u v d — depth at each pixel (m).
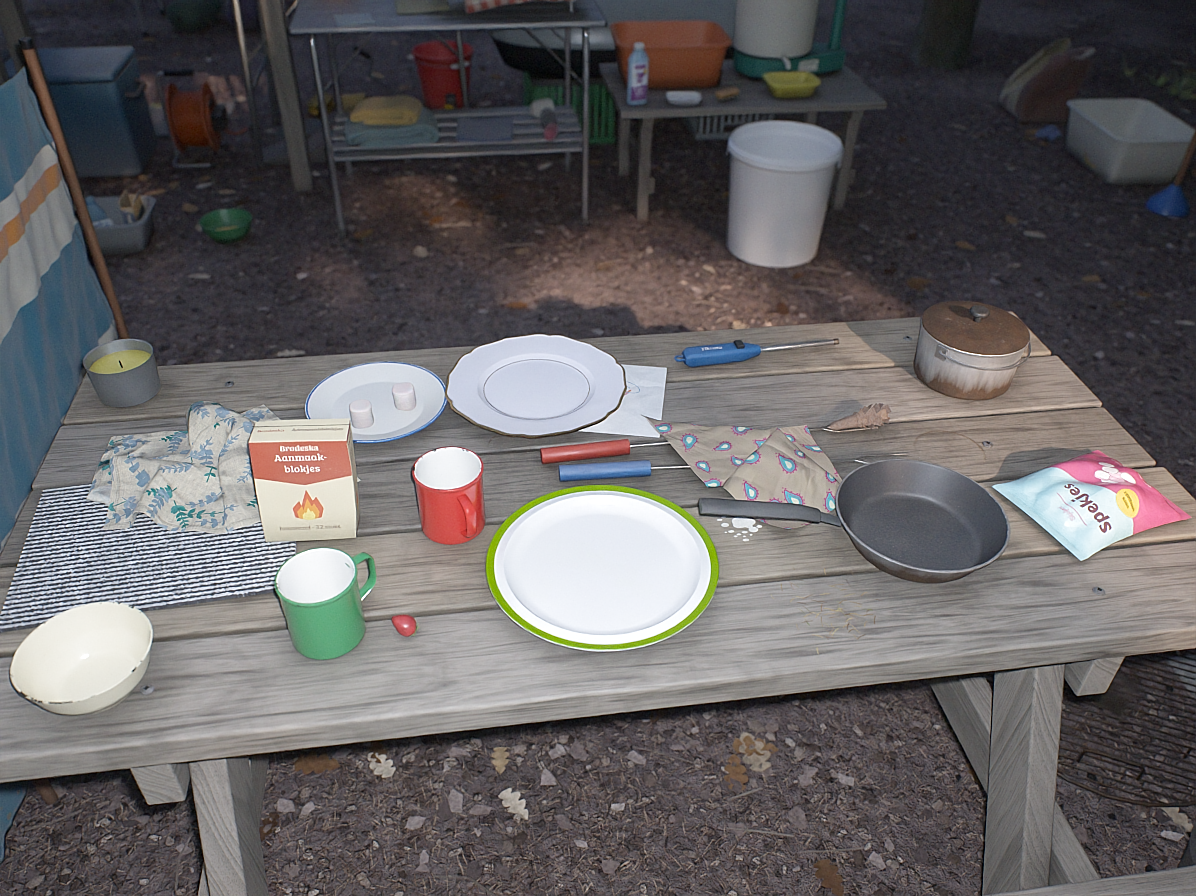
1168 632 1.082
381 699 0.991
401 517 1.209
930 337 1.415
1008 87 4.672
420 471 1.165
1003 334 1.398
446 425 1.361
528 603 1.082
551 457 1.284
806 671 1.030
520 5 3.267
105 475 1.255
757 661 1.037
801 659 1.040
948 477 1.229
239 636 1.054
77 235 2.069
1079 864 1.210
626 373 1.471
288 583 1.029
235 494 1.205
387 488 1.252
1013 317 1.447
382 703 0.987
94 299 2.129
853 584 1.129
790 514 1.140
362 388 1.425
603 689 1.005
